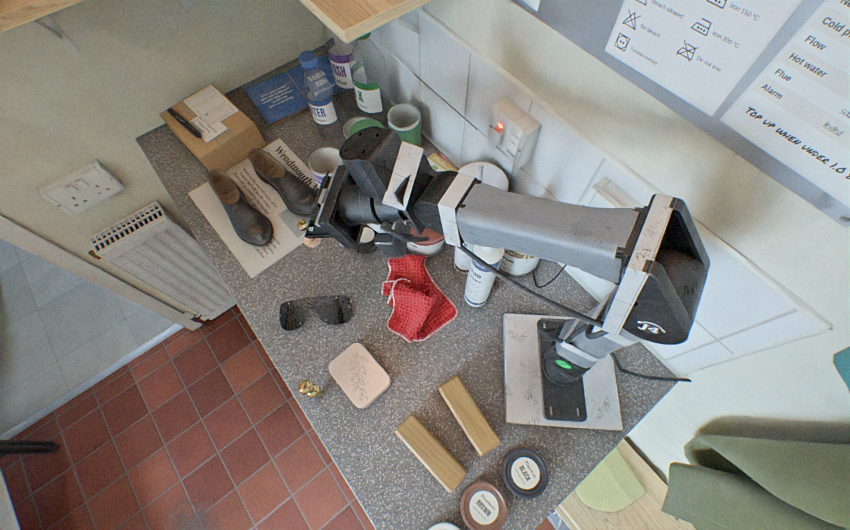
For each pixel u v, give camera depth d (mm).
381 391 704
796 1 316
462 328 776
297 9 1029
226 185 908
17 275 1854
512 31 581
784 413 589
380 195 465
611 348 485
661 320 349
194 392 1613
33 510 1442
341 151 451
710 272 540
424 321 765
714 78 396
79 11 769
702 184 481
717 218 491
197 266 1344
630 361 744
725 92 395
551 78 573
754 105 381
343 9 556
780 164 394
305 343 768
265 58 1069
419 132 903
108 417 1576
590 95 536
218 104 950
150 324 1741
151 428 1556
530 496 631
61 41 780
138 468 1496
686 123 453
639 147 522
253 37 1010
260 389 1615
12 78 777
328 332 777
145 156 1054
